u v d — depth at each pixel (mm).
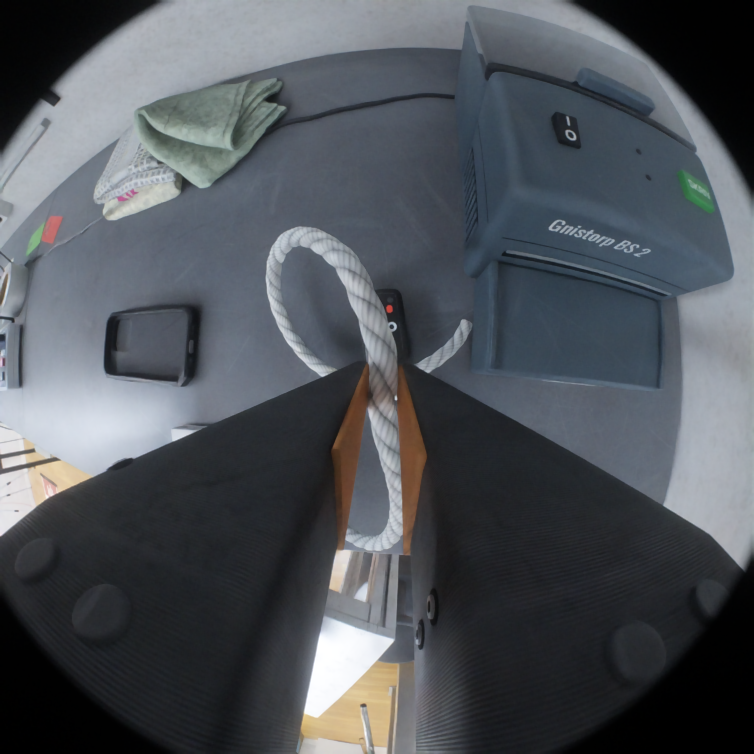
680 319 184
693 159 67
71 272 279
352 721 1150
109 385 258
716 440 130
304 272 223
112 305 258
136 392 251
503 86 87
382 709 1119
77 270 275
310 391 58
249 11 134
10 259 354
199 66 201
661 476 177
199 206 240
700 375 158
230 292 233
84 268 272
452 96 199
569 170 84
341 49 216
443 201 208
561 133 80
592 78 68
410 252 212
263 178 230
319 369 200
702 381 155
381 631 261
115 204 229
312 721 1196
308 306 223
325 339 221
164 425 245
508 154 91
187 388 240
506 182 96
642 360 142
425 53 205
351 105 212
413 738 496
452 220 207
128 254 255
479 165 137
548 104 83
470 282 206
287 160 226
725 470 113
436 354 188
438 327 210
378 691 1122
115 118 231
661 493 177
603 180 81
